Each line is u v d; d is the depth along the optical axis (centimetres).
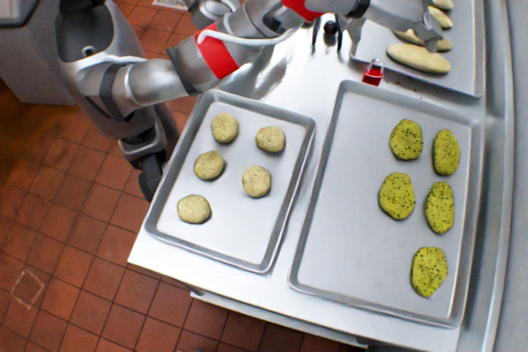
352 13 45.8
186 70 50.9
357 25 48.9
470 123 82.1
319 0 41.0
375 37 92.1
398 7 41.9
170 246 72.0
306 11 43.7
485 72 89.3
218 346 147.5
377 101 84.8
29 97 181.7
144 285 156.0
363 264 71.2
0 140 180.3
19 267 156.5
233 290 69.2
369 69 82.0
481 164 79.6
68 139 181.0
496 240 64.0
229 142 80.3
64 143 180.1
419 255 70.3
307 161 79.1
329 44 90.8
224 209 74.8
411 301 68.6
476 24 94.8
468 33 94.3
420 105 83.0
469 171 78.4
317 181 75.4
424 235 73.4
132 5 215.4
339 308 68.2
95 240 162.6
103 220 166.1
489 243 66.3
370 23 93.9
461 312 65.4
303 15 44.5
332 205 75.5
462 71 89.1
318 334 127.7
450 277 70.2
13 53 148.2
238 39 45.7
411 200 73.9
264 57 88.9
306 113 83.3
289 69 87.7
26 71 160.5
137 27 208.4
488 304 59.4
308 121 80.5
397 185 75.5
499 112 76.3
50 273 156.2
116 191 171.3
